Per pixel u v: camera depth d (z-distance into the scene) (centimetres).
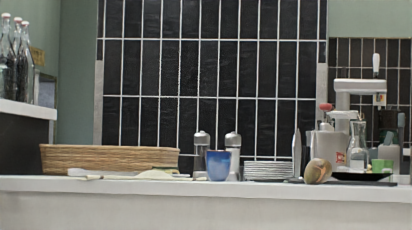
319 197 332.9
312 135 361.0
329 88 953.9
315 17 602.8
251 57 607.1
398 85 945.4
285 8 605.5
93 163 399.0
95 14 987.8
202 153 400.7
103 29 620.0
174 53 613.5
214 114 608.7
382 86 490.3
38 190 345.8
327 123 428.0
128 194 343.7
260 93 605.5
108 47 619.1
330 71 954.4
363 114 923.9
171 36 614.1
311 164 339.7
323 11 602.3
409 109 943.2
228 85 608.3
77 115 986.3
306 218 335.3
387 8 950.2
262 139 604.2
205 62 610.7
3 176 358.9
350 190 331.6
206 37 611.2
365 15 952.7
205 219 339.8
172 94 612.6
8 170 390.5
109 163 397.8
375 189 330.6
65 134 987.2
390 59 947.4
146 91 614.9
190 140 610.1
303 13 603.9
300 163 381.5
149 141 613.4
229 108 607.6
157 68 614.5
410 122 942.6
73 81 988.1
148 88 614.8
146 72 615.3
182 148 610.5
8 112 383.3
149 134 613.6
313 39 602.5
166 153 398.1
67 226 346.1
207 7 611.8
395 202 331.7
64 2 992.5
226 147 607.0
